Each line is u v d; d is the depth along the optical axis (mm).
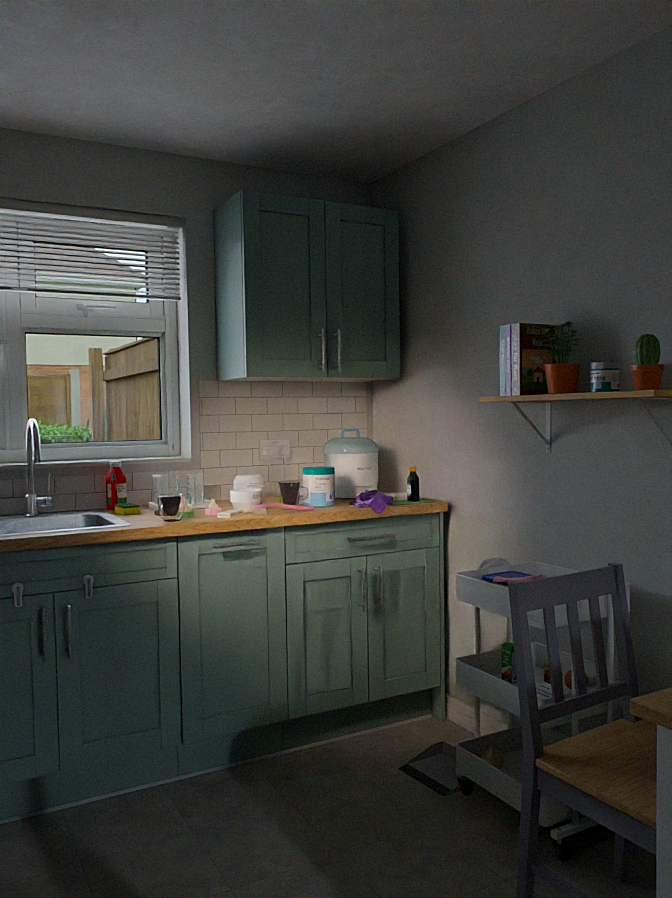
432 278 3166
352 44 2225
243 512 2809
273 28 2125
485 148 2846
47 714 2384
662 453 2214
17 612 2333
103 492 3025
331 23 2103
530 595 1838
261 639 2733
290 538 2767
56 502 2941
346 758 2804
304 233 3060
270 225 2989
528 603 1832
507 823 2344
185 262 3175
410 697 3122
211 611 2640
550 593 1875
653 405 2236
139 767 2594
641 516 2287
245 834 2306
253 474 3329
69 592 2404
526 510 2722
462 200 2976
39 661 2367
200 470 3213
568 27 2146
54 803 2465
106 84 2465
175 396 3314
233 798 2524
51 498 2822
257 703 2734
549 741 2580
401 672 3028
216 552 2642
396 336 3275
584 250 2445
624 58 2283
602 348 2394
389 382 3482
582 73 2426
